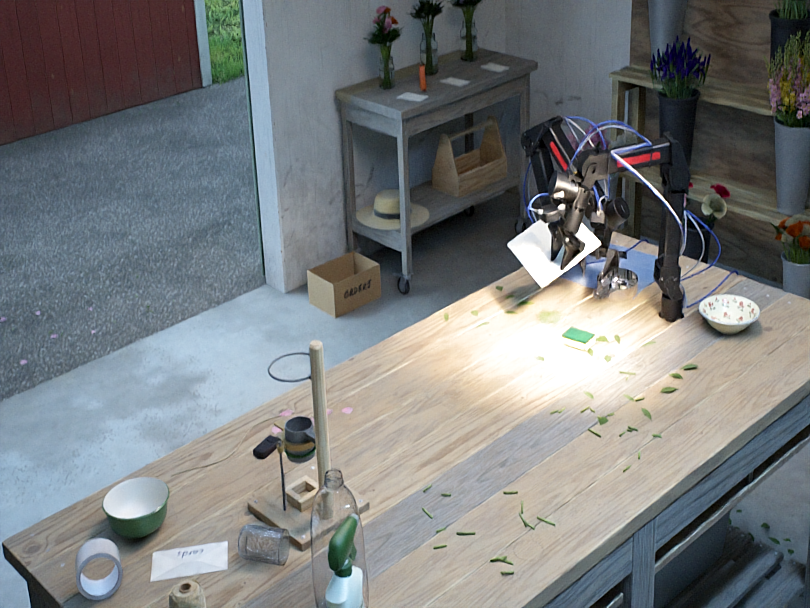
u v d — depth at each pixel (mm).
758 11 5439
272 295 5922
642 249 3796
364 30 5921
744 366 3127
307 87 5744
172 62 8916
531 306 3484
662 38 5477
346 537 2095
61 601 2433
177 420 4930
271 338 5523
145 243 6565
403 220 5693
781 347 3207
